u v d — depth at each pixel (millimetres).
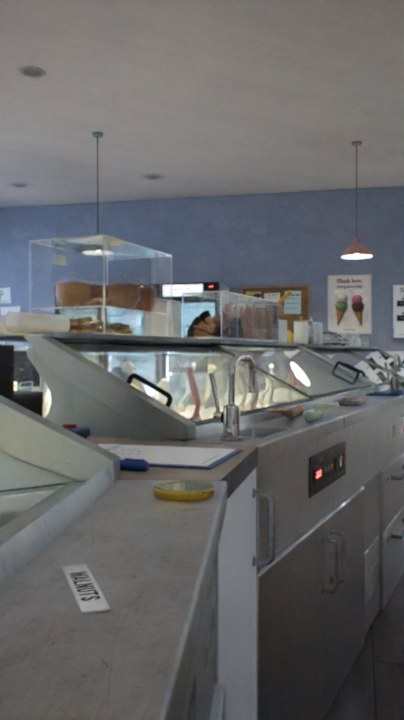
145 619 490
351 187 8410
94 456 998
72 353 1644
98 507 851
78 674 406
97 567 610
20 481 1032
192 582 569
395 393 3106
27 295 9437
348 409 2360
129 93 5370
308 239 8595
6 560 588
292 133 6352
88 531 735
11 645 447
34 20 4196
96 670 411
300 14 4131
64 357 1636
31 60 4765
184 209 8942
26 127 6165
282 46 4559
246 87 5256
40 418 1031
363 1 3980
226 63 4822
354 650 2251
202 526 755
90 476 999
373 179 8028
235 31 4345
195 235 8912
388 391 3502
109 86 5229
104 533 727
